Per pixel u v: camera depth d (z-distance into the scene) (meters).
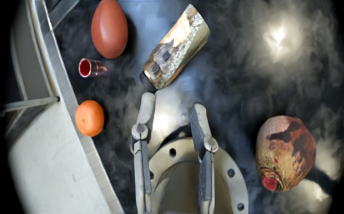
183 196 0.158
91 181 1.256
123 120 0.288
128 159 0.293
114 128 0.292
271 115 0.252
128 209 0.302
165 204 0.155
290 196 0.257
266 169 0.192
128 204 0.301
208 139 0.122
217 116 0.264
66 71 0.297
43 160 1.320
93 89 0.291
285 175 0.178
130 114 0.285
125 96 0.283
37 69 1.110
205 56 0.259
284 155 0.181
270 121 0.214
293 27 0.235
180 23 0.197
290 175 0.176
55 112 1.253
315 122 0.242
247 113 0.257
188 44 0.197
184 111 0.271
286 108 0.247
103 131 0.295
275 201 0.262
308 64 0.237
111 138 0.294
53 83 1.234
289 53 0.240
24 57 1.015
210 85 0.262
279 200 0.261
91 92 0.292
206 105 0.265
